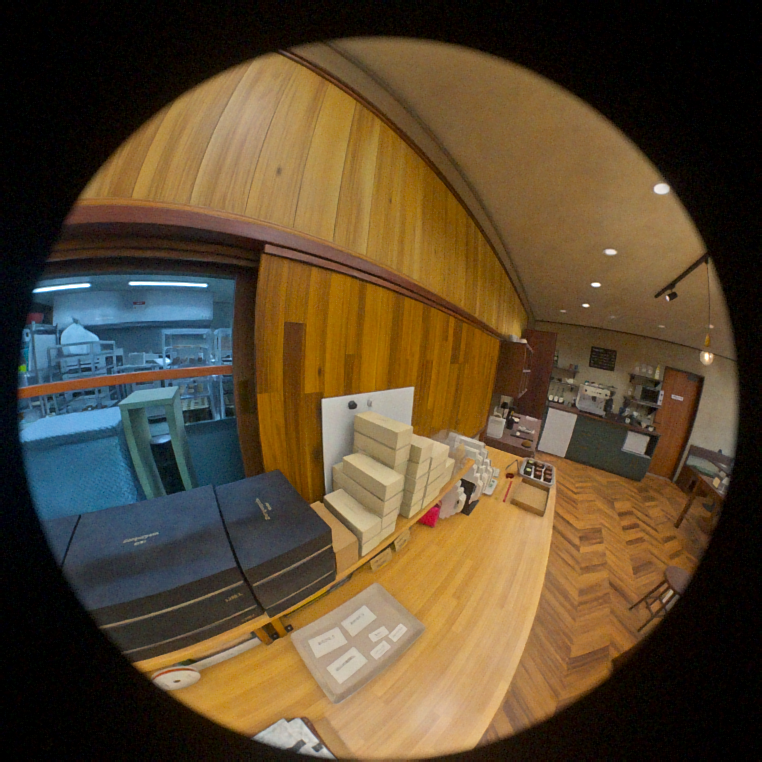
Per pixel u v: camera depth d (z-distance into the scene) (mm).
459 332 857
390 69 226
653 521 1183
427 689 220
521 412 2399
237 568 179
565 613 741
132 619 78
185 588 131
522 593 434
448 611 418
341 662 279
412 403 686
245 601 189
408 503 463
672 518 1075
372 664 280
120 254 148
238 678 187
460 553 625
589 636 519
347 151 325
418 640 342
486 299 1113
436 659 290
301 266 339
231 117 147
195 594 139
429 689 220
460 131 457
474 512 839
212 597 155
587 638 514
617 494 1838
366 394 530
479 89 249
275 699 168
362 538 341
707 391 1218
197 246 229
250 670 214
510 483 1048
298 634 326
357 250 438
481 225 884
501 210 920
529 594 424
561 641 573
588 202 566
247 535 225
